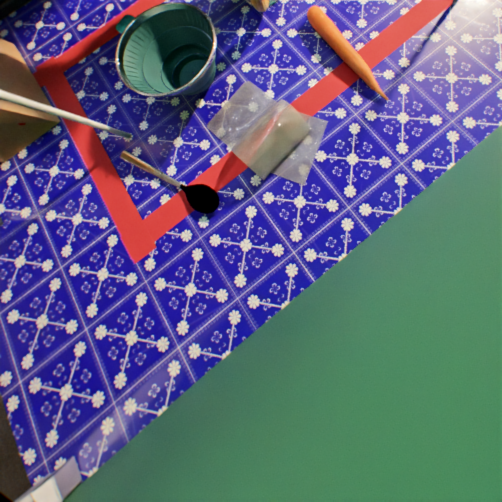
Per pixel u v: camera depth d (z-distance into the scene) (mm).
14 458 1130
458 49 382
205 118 407
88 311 357
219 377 261
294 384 142
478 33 385
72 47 476
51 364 346
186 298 345
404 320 120
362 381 105
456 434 66
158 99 426
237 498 103
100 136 423
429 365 89
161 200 383
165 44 400
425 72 380
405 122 366
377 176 352
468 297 103
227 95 412
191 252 359
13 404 341
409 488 64
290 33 425
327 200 353
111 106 434
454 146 349
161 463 187
